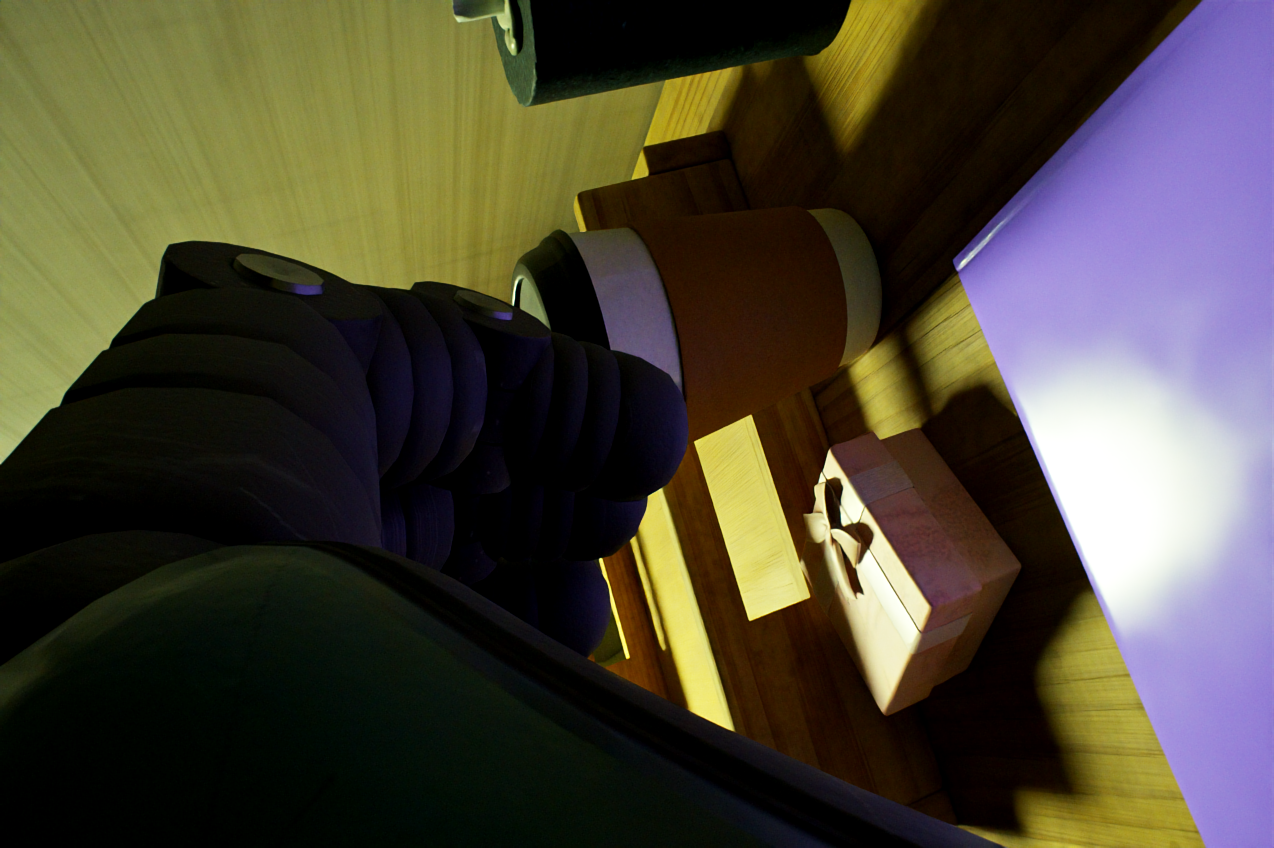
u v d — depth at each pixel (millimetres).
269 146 338
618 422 74
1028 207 186
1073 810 231
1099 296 174
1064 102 183
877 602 242
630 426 74
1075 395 185
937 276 236
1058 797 235
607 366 74
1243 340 147
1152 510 173
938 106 221
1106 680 209
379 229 421
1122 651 189
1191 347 157
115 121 298
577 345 75
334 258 431
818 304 247
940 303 237
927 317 244
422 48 319
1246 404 149
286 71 305
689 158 333
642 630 601
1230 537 158
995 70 200
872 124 249
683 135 379
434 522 83
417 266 469
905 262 248
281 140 337
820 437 312
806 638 292
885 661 245
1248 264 144
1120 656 203
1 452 493
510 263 505
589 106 390
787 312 243
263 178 354
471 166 400
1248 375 148
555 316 225
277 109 321
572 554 95
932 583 221
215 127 318
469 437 66
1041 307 189
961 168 218
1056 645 223
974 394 232
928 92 223
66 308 388
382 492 79
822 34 253
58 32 259
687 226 246
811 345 250
